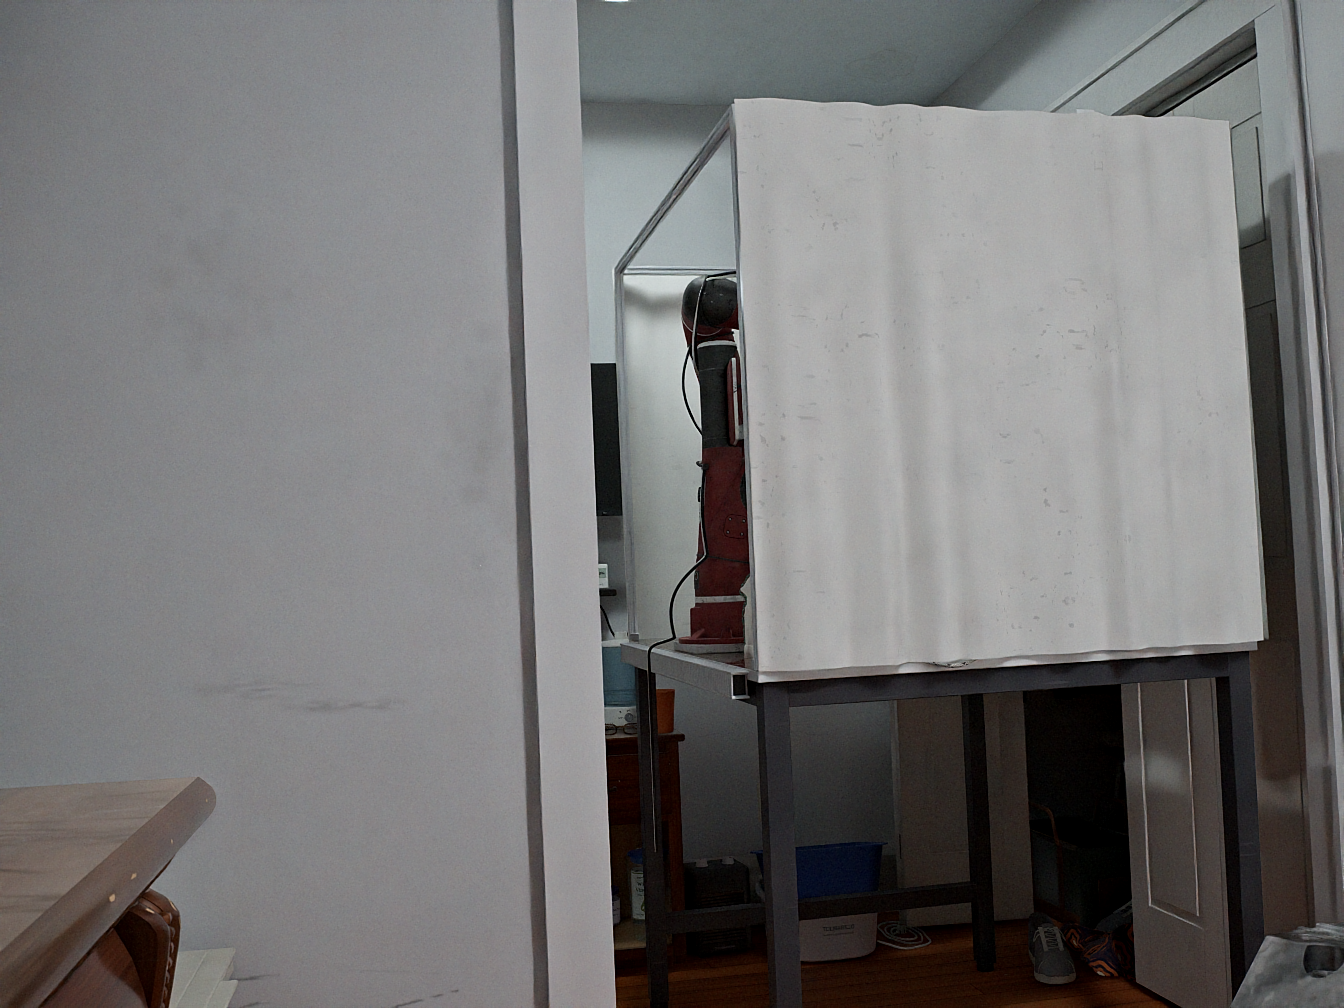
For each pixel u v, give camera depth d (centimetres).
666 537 323.0
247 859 174.4
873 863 343.6
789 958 205.1
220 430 177.1
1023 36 337.9
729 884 350.7
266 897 174.6
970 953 341.4
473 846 180.1
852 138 211.8
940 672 213.3
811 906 316.6
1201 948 279.3
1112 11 294.5
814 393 207.5
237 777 174.8
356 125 183.0
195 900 172.8
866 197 211.7
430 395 182.7
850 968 333.5
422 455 182.0
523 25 185.7
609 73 365.3
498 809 181.1
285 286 179.9
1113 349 218.5
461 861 179.7
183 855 172.9
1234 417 224.2
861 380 209.5
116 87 177.2
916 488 211.2
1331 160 222.6
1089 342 219.9
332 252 181.4
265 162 180.4
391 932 177.4
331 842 176.6
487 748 181.3
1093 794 403.7
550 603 182.3
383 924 177.2
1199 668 223.4
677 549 322.8
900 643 208.9
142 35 178.2
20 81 174.8
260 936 174.1
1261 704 257.2
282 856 175.3
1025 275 217.8
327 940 175.7
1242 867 223.0
